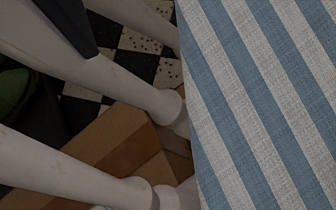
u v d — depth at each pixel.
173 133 1.206
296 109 0.444
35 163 0.452
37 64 0.560
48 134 1.770
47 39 0.099
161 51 1.670
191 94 0.486
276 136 0.446
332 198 0.418
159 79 1.651
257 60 0.466
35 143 0.458
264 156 0.447
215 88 0.477
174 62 1.642
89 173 0.492
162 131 1.179
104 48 1.755
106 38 1.760
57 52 0.103
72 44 0.105
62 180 0.472
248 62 0.469
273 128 0.448
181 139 1.221
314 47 0.448
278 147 0.443
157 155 1.147
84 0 0.699
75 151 1.231
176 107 0.672
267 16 0.470
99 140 1.211
